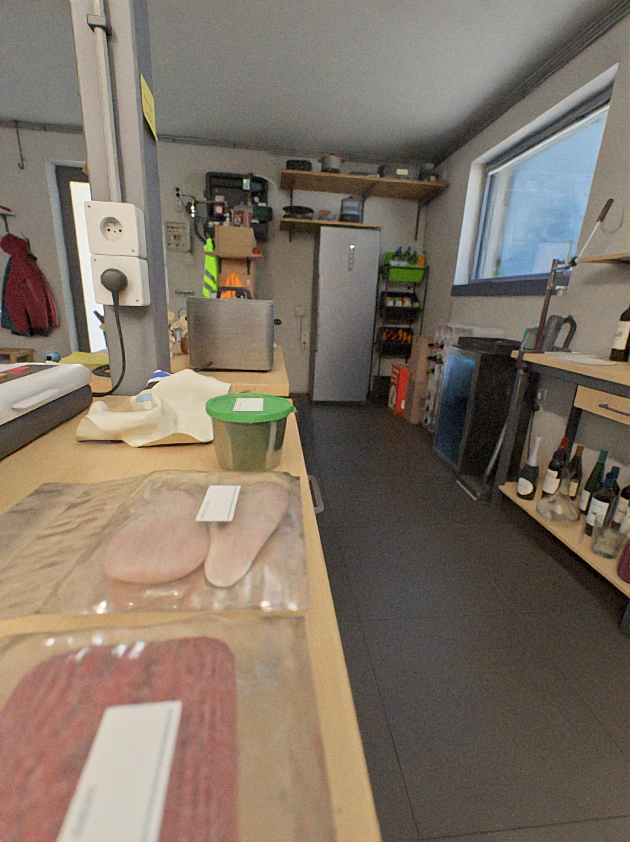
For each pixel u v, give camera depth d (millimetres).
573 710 1131
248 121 3477
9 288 3965
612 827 877
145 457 501
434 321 4098
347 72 2662
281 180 3830
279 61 2575
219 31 2311
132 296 714
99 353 1303
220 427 451
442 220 3935
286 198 4165
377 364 4818
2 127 3730
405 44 2347
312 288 4398
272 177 4092
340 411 4093
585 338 2126
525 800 918
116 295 695
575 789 944
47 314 4160
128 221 677
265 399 507
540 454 2468
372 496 2327
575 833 864
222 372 1080
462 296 3503
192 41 2414
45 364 655
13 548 315
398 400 3960
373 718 1083
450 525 2060
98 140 678
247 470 463
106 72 637
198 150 3951
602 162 2030
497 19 2109
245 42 2400
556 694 1176
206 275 3509
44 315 4085
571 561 1808
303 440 3198
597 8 2000
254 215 3900
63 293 4216
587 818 891
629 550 1416
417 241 4434
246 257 3316
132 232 683
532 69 2531
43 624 245
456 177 3645
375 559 1756
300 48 2432
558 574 1714
